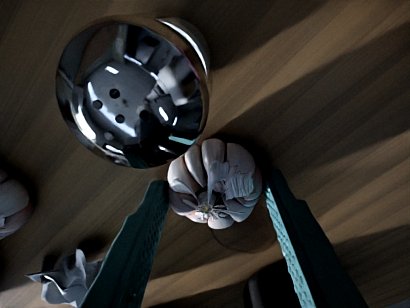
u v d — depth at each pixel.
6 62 0.121
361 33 0.111
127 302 0.080
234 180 0.117
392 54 0.116
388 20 0.108
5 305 0.243
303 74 0.121
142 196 0.165
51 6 0.108
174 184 0.121
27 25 0.112
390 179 0.154
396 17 0.108
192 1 0.106
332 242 0.186
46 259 0.199
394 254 0.192
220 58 0.118
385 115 0.132
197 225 0.179
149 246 0.107
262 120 0.134
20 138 0.143
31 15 0.110
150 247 0.108
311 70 0.120
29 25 0.112
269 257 0.196
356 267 0.201
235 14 0.108
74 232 0.185
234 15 0.108
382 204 0.165
